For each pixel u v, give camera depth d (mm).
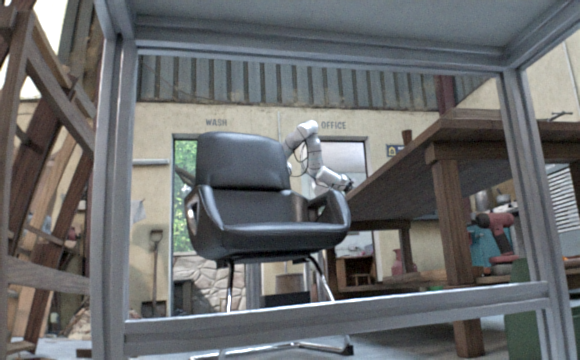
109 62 703
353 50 846
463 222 1530
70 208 2208
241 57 812
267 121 5462
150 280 4636
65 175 4653
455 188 1557
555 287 853
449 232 1508
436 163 1592
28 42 1116
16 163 1639
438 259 5616
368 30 852
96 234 633
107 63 701
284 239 1585
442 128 1467
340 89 6013
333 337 2418
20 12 1098
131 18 689
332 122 5706
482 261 4551
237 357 1944
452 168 1575
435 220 5749
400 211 3096
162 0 712
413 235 5607
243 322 662
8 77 1049
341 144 7206
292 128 5530
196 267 7717
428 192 2513
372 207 2838
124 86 700
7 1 4988
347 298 3224
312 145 2954
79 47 5109
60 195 4586
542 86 4439
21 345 1825
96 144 665
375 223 3437
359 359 1600
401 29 860
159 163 4943
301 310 691
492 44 947
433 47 905
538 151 915
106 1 629
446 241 1528
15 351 1734
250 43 785
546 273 843
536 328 1102
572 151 1750
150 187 4881
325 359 1672
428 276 1866
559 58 4202
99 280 618
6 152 1005
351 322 709
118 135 678
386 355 1634
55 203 4549
